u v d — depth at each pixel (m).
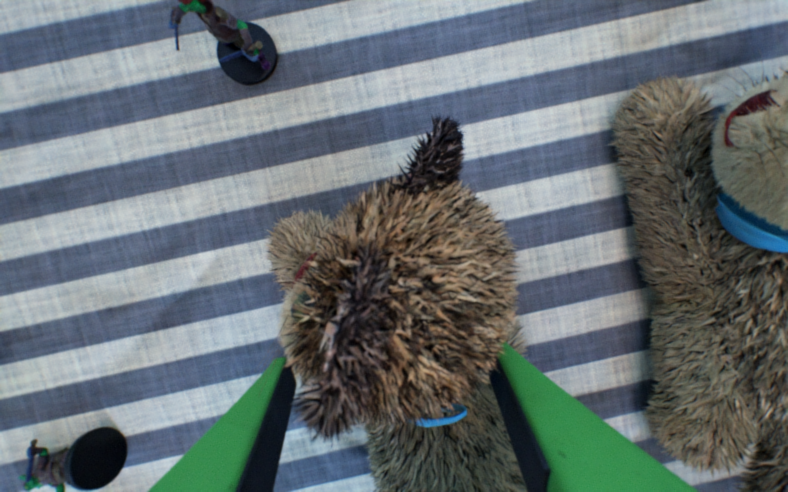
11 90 0.159
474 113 0.167
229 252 0.169
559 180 0.172
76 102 0.160
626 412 0.185
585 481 0.072
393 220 0.086
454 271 0.081
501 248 0.092
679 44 0.168
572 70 0.167
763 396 0.135
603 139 0.171
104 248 0.167
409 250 0.082
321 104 0.164
